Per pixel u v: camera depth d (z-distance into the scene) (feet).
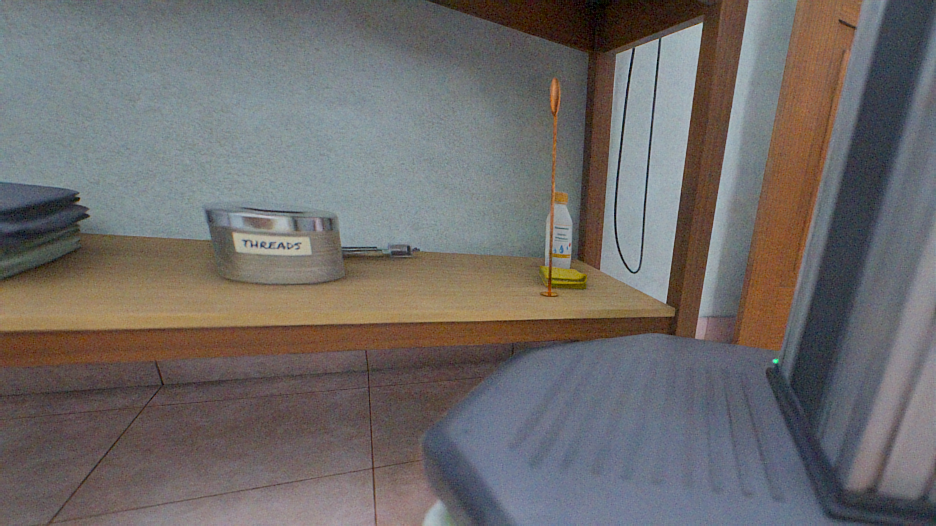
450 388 3.110
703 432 1.294
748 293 4.130
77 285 1.546
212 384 2.718
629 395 1.456
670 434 1.256
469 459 1.017
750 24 3.780
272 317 1.573
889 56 1.101
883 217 1.011
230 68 2.341
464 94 2.913
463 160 3.047
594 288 2.687
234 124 2.423
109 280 1.636
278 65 2.428
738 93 3.962
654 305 2.498
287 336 1.623
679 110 3.730
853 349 1.071
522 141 3.195
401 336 1.823
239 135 2.448
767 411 1.494
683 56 3.580
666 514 0.938
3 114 2.033
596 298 2.456
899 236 0.919
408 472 2.220
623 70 3.378
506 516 0.869
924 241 0.820
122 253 1.974
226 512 1.827
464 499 0.908
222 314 1.500
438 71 2.799
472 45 2.840
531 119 3.173
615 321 2.337
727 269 4.652
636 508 0.942
